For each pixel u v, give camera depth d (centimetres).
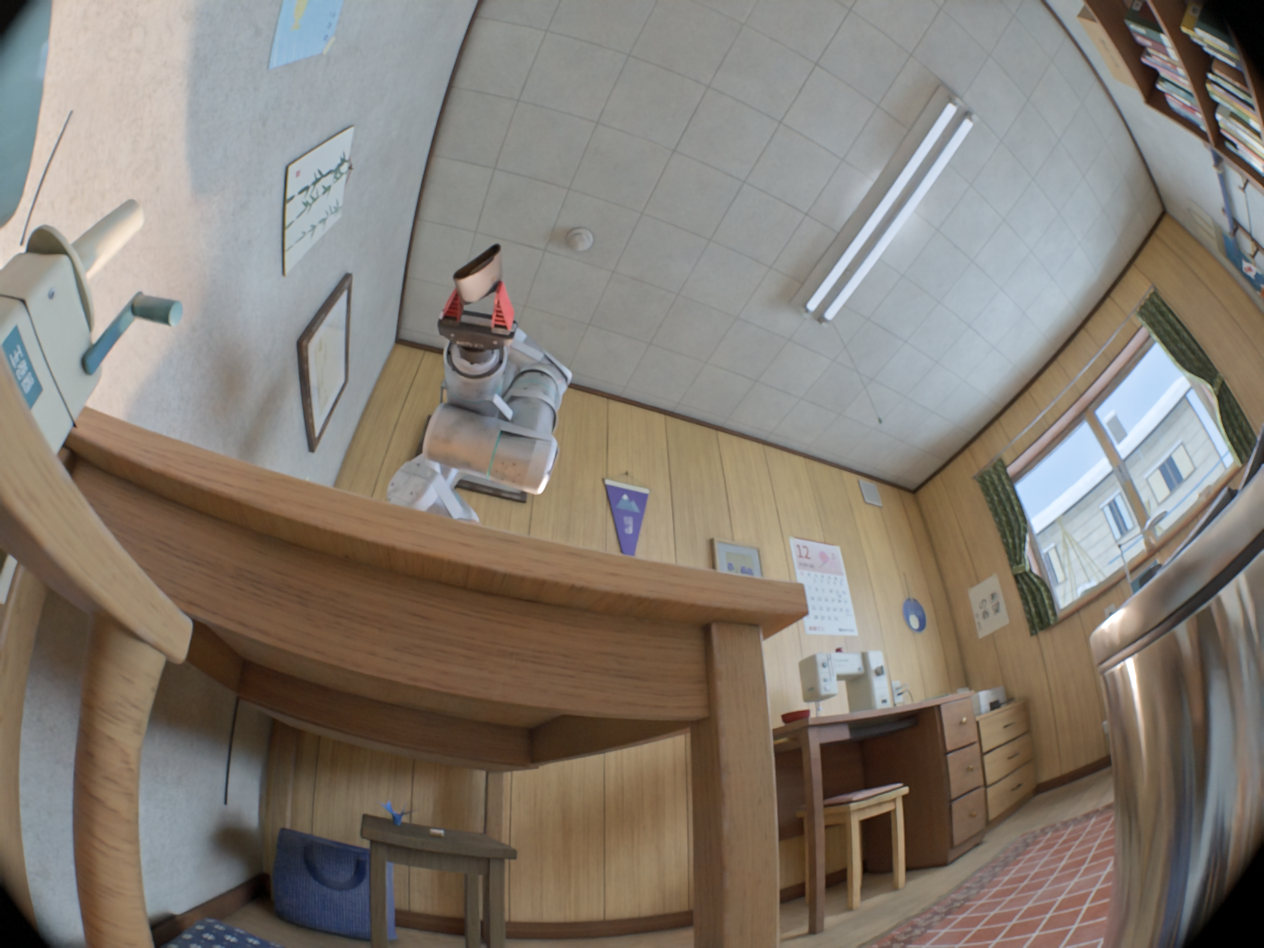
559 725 76.2
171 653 11.1
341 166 83.8
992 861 85.0
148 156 25.9
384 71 78.7
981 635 236.2
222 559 27.4
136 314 15.8
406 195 149.8
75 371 12.1
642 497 225.4
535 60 128.2
